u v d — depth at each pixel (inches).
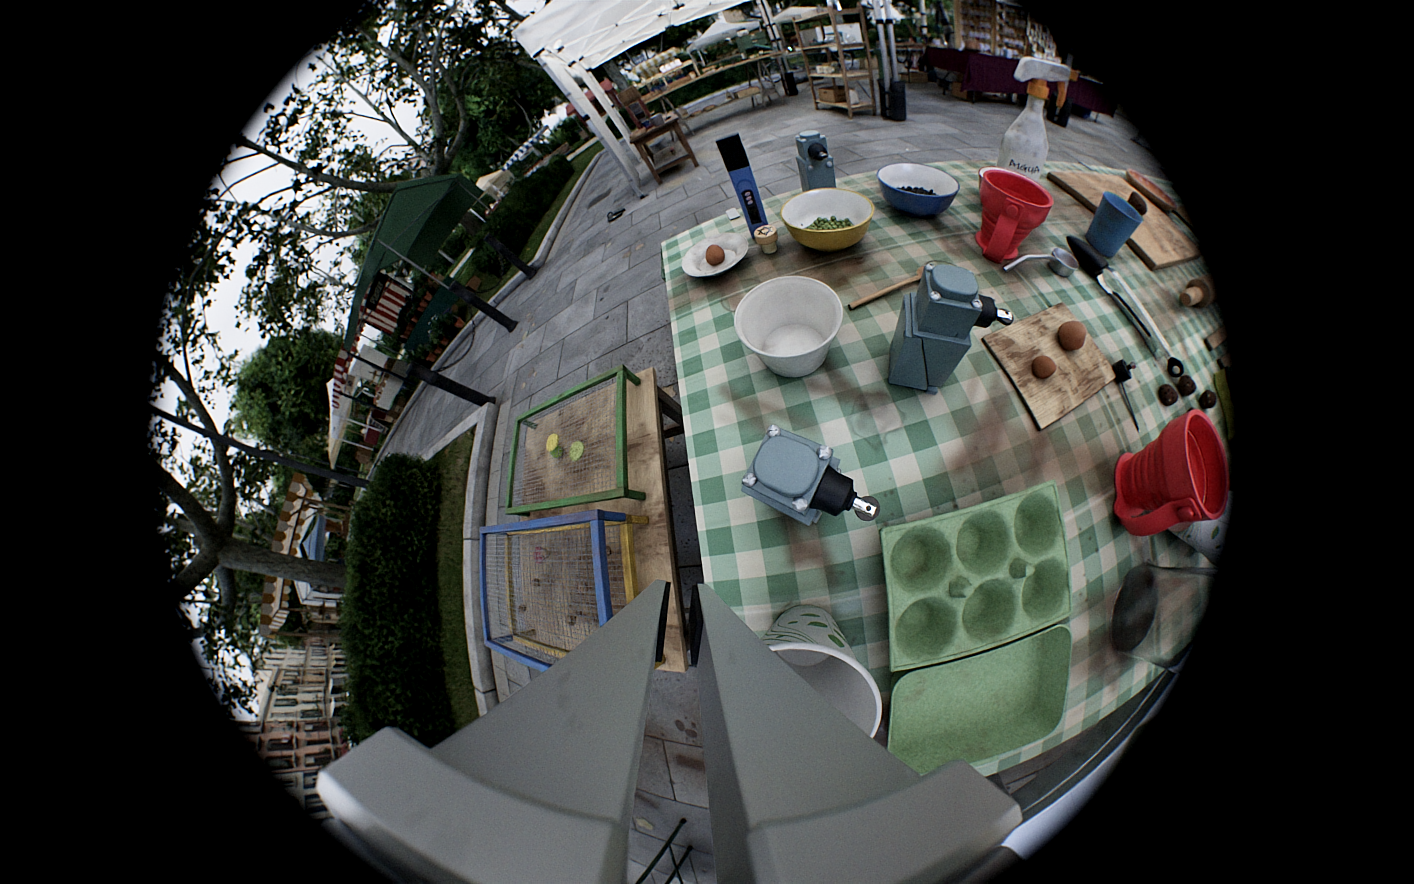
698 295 13.38
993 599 4.33
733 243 12.91
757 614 7.69
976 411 6.43
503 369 87.14
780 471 4.65
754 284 12.06
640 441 24.84
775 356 7.83
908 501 6.84
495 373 90.08
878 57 52.19
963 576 4.54
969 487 6.00
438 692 44.63
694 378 11.70
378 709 24.29
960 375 6.97
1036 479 4.81
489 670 45.79
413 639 45.47
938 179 7.68
